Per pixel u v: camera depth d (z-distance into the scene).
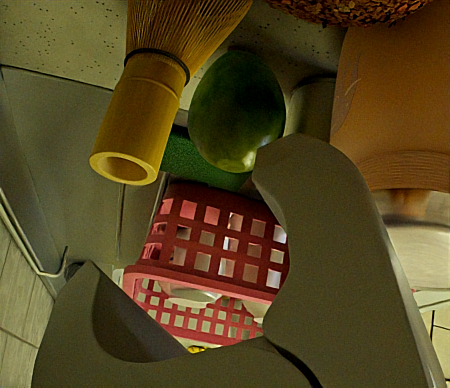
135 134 0.159
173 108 0.173
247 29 0.227
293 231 0.093
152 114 0.163
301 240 0.091
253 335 0.797
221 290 0.407
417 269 0.209
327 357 0.075
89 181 0.439
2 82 0.267
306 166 0.110
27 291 0.592
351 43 0.194
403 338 0.072
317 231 0.091
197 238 0.415
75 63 0.255
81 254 0.708
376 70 0.177
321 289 0.082
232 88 0.214
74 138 0.355
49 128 0.339
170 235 0.404
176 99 0.174
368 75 0.179
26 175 0.409
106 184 0.444
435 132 0.168
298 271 0.087
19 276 0.528
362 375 0.071
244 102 0.215
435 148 0.171
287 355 0.082
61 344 0.106
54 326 0.117
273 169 0.117
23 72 0.260
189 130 0.229
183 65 0.173
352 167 0.103
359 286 0.080
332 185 0.099
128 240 0.616
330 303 0.080
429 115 0.167
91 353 0.097
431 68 0.168
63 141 0.361
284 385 0.075
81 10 0.208
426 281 0.223
